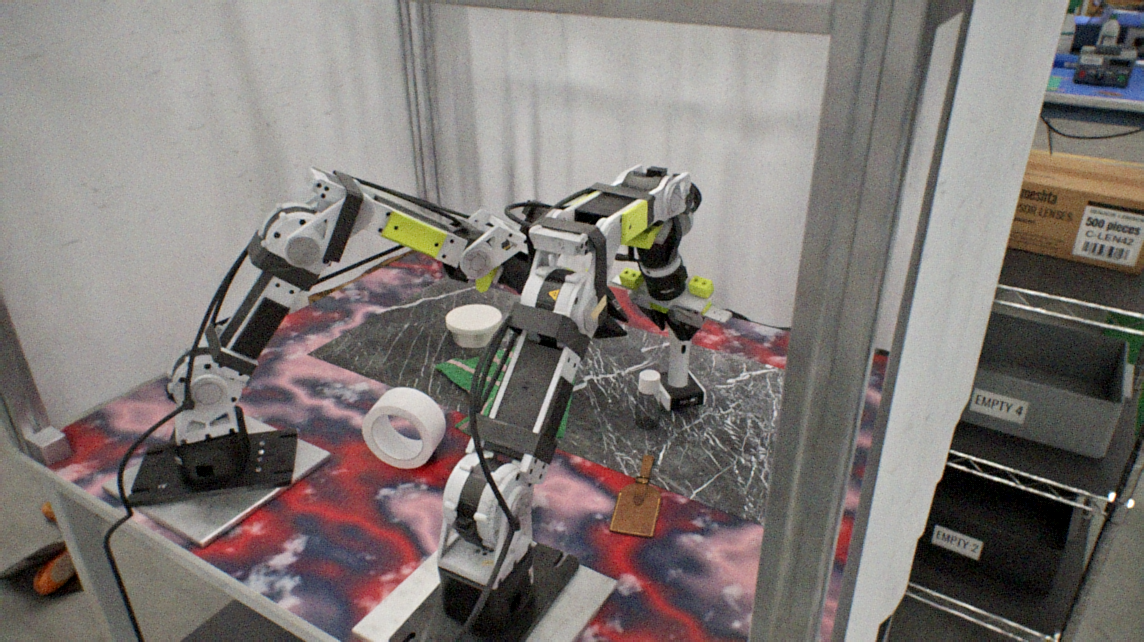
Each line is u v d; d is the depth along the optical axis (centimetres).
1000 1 43.4
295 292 106.8
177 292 140.8
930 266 48.7
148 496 109.6
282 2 144.8
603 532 106.2
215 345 107.0
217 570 101.0
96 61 119.4
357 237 173.8
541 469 89.3
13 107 112.2
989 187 68.9
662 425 127.0
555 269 92.5
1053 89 280.5
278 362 144.5
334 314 160.7
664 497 112.2
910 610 191.8
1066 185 143.5
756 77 139.7
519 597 91.7
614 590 96.9
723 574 99.6
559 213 93.4
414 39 167.3
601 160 162.5
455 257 114.4
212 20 134.4
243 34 138.7
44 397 125.8
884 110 38.2
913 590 197.2
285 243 102.9
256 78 142.8
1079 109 278.0
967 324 89.1
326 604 95.7
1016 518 188.1
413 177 183.6
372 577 99.4
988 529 169.5
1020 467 150.7
